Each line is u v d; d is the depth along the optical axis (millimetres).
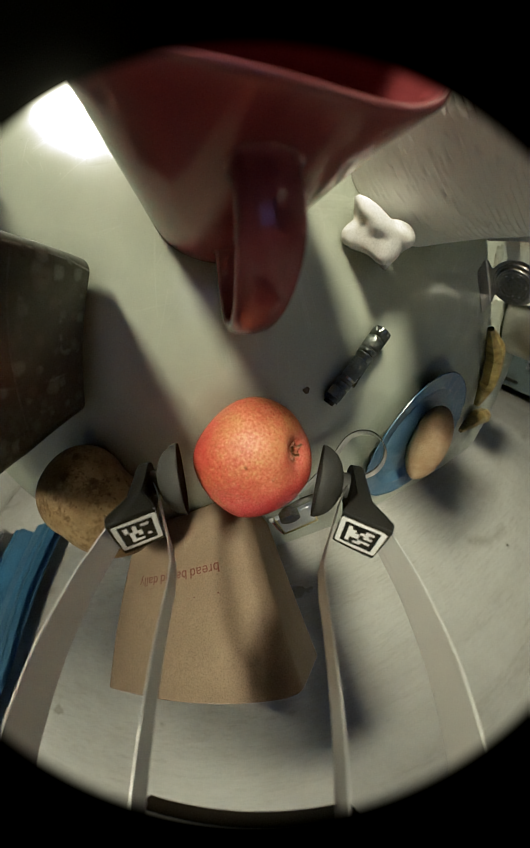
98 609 233
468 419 227
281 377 128
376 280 96
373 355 115
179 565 139
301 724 85
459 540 223
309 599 238
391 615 179
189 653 78
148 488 81
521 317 98
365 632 173
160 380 110
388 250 64
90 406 106
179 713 102
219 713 106
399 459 232
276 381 129
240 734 80
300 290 96
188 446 144
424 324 121
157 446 137
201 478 94
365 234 65
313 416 154
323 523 296
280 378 128
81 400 88
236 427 84
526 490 208
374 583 230
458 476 329
